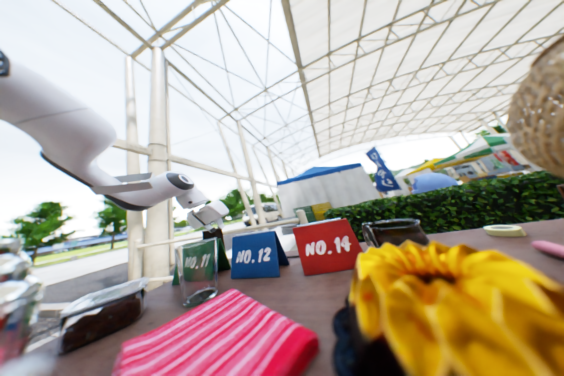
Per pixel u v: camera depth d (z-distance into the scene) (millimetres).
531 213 759
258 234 422
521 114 161
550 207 752
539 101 143
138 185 370
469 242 340
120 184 350
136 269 1396
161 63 3183
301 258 346
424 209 898
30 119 227
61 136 251
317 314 207
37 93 220
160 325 249
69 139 258
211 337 191
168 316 271
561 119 131
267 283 327
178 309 289
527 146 164
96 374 178
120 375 154
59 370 194
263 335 175
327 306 219
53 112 234
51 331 1355
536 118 148
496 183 813
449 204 852
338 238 355
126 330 253
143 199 387
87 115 265
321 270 325
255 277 365
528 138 159
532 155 166
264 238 409
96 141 281
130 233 1972
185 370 153
